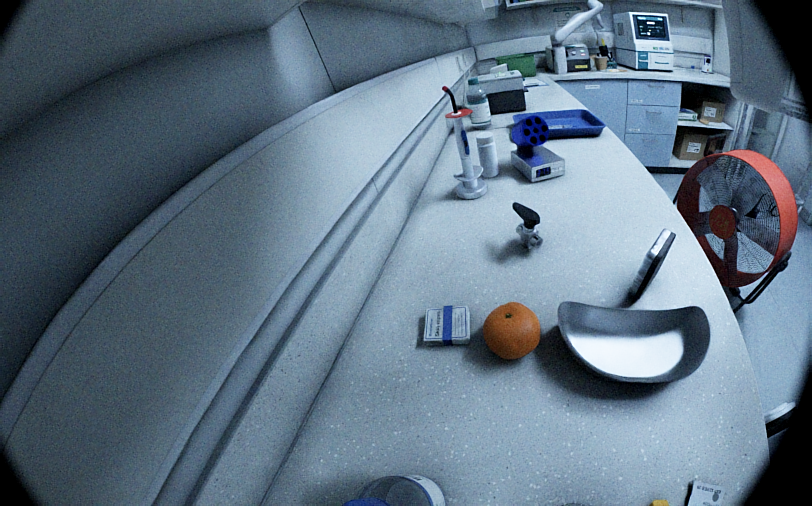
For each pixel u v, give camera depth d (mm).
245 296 199
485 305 329
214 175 172
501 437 199
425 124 700
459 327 302
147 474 92
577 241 343
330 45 327
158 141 149
